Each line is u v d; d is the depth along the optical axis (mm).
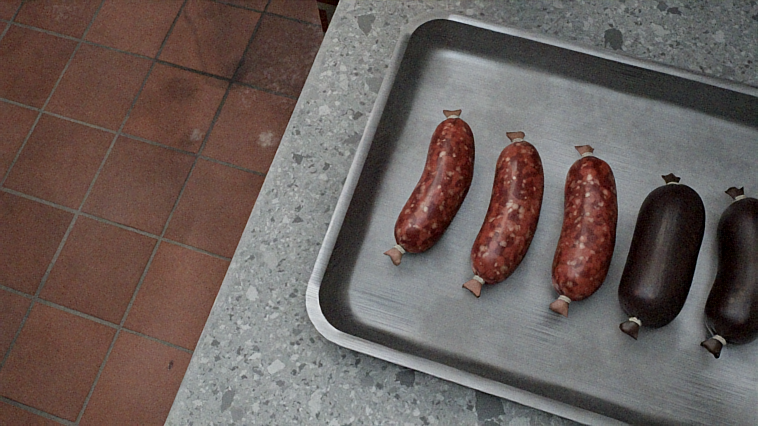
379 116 458
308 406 421
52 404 1306
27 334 1357
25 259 1414
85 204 1454
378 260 450
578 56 474
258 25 1604
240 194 1450
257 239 461
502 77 496
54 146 1507
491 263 416
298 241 460
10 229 1440
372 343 404
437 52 503
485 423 414
